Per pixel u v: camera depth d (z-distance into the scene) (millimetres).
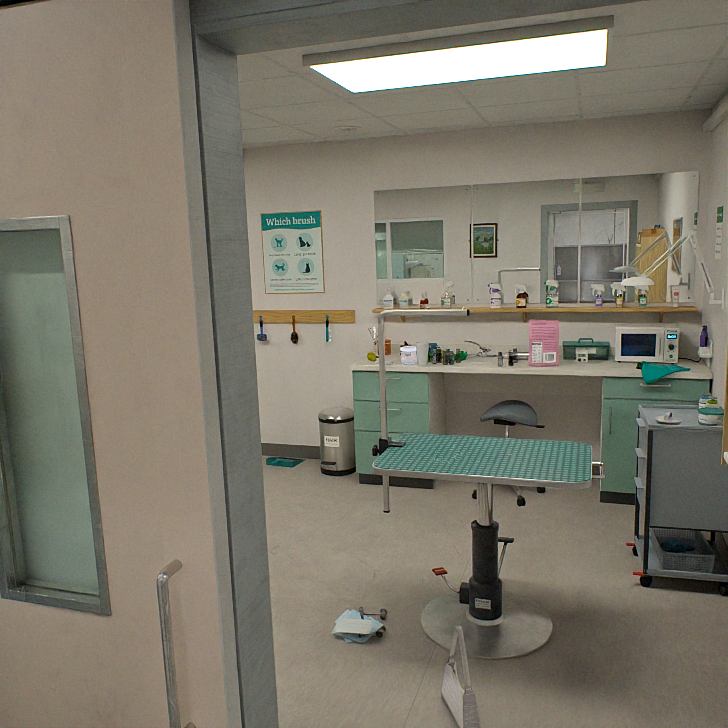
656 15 2491
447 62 2884
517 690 2702
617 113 4473
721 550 3753
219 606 1136
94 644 1237
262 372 5747
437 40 2667
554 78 3423
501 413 4549
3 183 1125
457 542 4046
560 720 2526
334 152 5232
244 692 1223
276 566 3824
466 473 2816
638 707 2580
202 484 1105
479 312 5099
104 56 1028
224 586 1148
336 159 5236
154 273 1066
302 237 5420
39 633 1275
